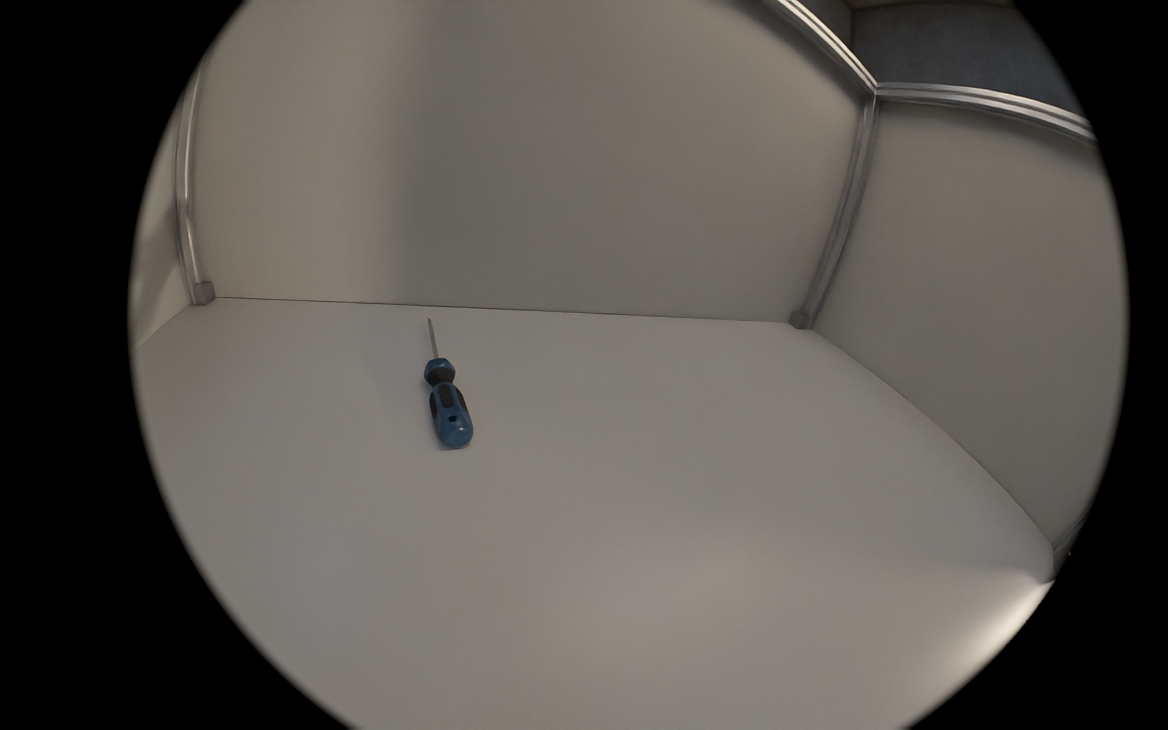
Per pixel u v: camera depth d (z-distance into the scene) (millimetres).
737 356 448
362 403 191
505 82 274
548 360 335
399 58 199
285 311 243
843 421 327
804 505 199
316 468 117
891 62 859
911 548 135
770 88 377
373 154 251
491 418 233
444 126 275
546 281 429
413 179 292
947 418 322
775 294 611
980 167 233
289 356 187
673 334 472
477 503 158
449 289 380
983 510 141
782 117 411
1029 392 162
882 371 482
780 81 373
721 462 242
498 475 185
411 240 328
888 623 76
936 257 365
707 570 144
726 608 117
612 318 479
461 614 86
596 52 287
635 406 295
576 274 440
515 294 421
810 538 167
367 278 321
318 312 274
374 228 297
